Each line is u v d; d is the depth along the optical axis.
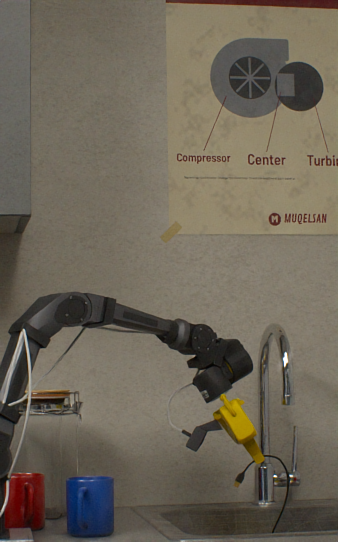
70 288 2.566
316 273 2.654
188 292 2.606
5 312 2.541
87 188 2.587
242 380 2.611
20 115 2.251
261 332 2.625
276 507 2.480
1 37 2.255
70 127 2.591
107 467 2.552
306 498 2.615
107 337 2.571
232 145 2.644
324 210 2.666
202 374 2.268
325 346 2.646
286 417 2.621
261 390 2.532
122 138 2.607
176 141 2.624
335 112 2.687
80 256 2.575
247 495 2.595
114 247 2.588
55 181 2.578
